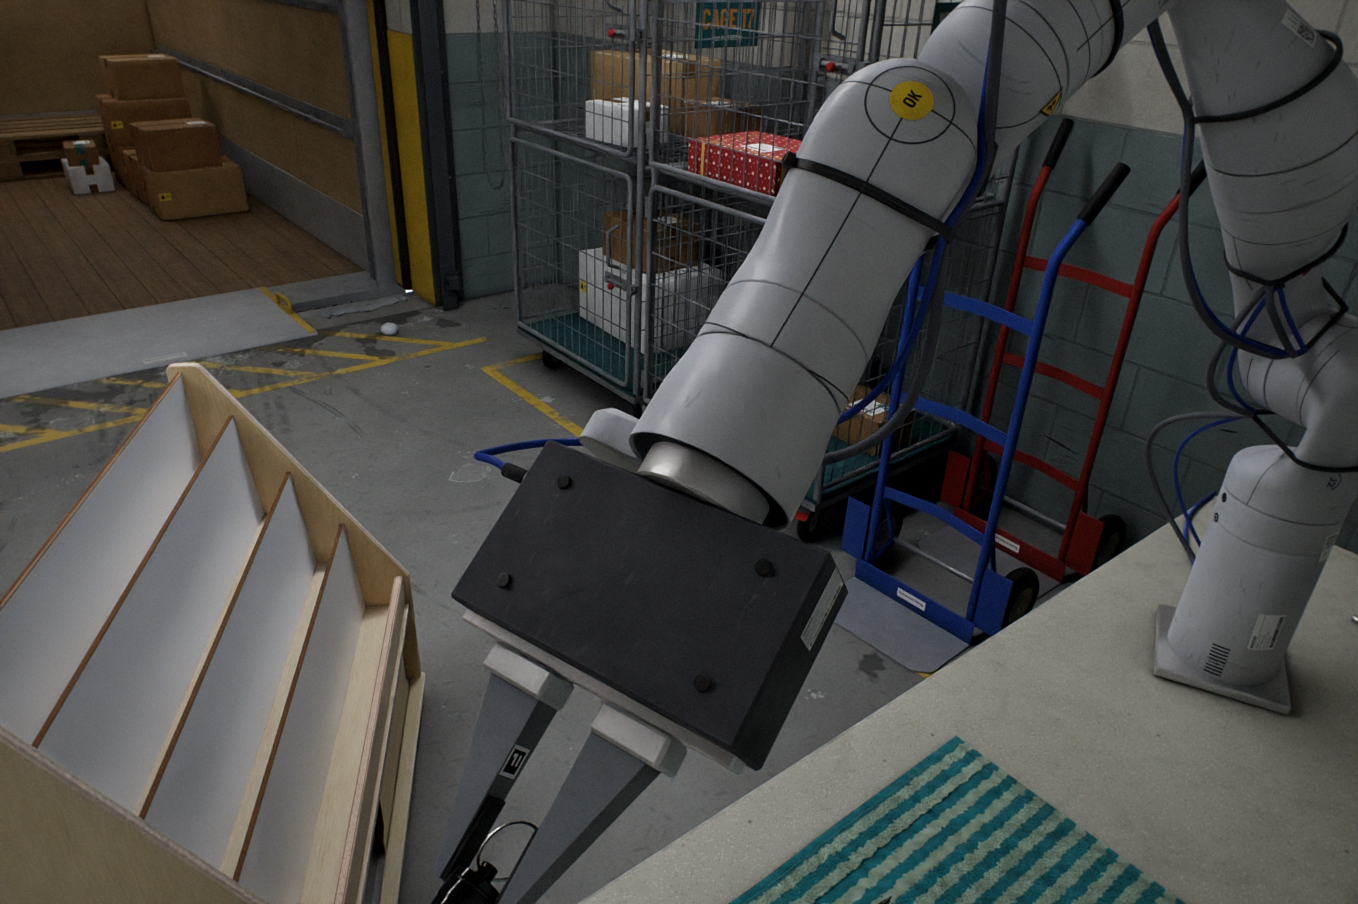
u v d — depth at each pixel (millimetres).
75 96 7062
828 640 2431
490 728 355
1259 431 2381
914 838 689
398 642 1932
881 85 387
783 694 335
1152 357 2546
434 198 4201
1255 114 586
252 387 3641
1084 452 2784
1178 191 2213
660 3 2618
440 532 2805
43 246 5108
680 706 323
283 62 5092
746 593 335
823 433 374
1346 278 2144
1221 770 764
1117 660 880
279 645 1684
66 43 6903
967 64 431
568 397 3665
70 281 4633
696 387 363
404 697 2056
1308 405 722
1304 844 702
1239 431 2420
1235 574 804
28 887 1110
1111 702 829
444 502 2954
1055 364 2781
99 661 1213
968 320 2979
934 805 717
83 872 1111
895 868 666
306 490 1892
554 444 395
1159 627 910
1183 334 2465
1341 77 582
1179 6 575
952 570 2550
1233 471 797
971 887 655
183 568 1496
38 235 5285
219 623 1596
